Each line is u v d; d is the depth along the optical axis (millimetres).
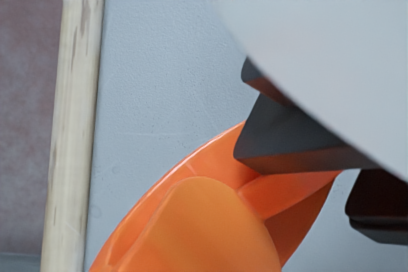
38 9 1205
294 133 114
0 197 1182
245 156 126
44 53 1197
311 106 52
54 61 1193
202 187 129
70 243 215
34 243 1167
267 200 133
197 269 118
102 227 214
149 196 133
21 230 1172
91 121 219
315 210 142
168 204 121
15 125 1191
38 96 1191
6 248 1172
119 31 219
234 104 213
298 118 115
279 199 132
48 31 1200
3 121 1194
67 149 218
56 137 219
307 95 51
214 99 214
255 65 120
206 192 129
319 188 129
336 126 53
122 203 214
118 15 220
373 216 128
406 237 124
